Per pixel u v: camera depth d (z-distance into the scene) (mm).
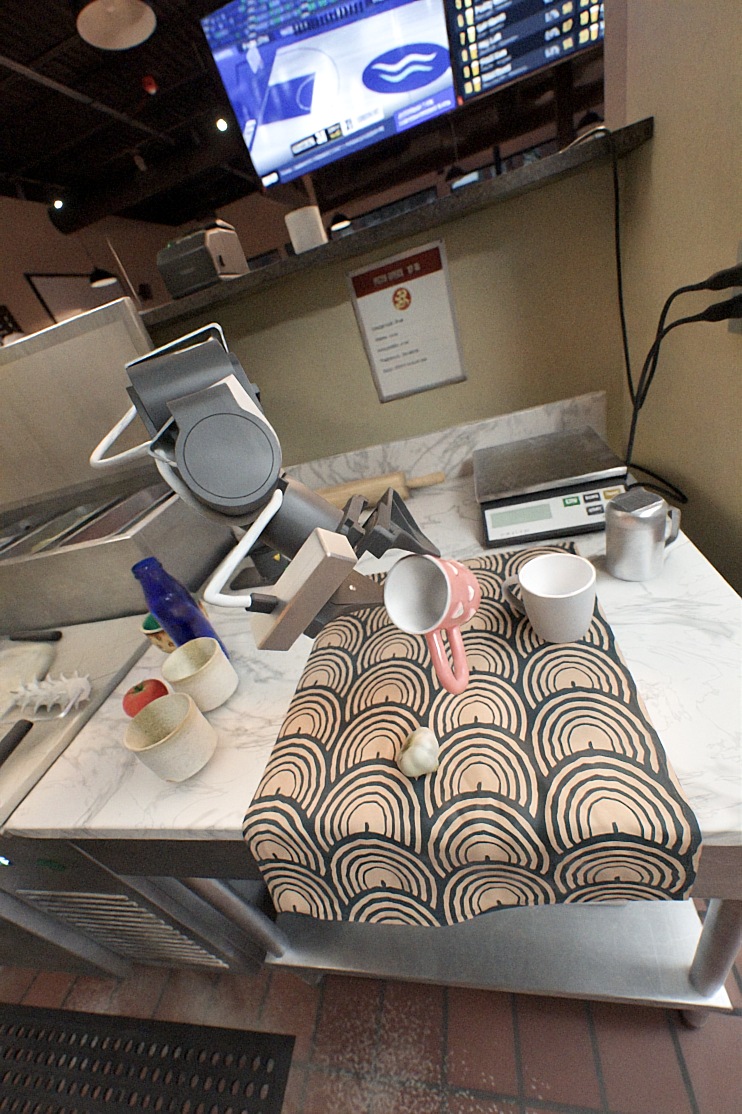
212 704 567
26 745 633
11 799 556
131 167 6830
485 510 740
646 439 1020
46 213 7258
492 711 458
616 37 836
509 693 471
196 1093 921
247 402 271
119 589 870
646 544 528
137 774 525
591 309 1036
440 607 438
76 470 1097
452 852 379
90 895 729
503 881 393
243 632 723
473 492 928
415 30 2910
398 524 364
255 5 2890
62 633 915
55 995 1157
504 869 383
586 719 421
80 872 672
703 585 524
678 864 343
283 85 3135
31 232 6943
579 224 951
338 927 910
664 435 915
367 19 2893
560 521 688
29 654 867
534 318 1062
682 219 707
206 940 811
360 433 1285
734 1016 811
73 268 7599
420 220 865
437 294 1052
